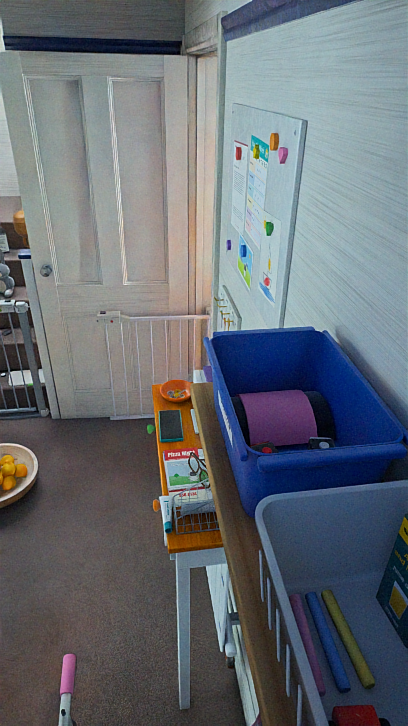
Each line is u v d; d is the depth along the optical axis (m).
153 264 2.406
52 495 2.353
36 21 1.928
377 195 0.544
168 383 1.655
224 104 1.325
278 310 0.912
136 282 2.444
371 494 0.412
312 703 0.268
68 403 2.803
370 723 0.329
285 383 0.700
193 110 2.079
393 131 0.503
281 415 0.614
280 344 0.669
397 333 0.521
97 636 1.767
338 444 0.611
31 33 1.945
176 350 2.671
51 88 1.967
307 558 0.434
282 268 0.870
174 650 1.728
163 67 1.950
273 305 0.941
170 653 1.719
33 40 1.943
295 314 0.851
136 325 2.500
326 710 0.358
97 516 2.246
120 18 1.964
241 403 0.632
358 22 0.561
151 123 2.067
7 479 2.326
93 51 2.002
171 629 1.794
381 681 0.376
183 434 1.458
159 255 2.384
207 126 2.122
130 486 2.413
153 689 1.618
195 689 1.620
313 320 0.766
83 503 2.312
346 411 0.592
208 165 2.210
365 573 0.454
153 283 2.452
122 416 2.806
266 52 0.919
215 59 1.992
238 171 1.162
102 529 2.182
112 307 2.500
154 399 1.613
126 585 1.945
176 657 1.708
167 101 2.016
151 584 1.951
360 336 0.608
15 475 2.376
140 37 2.009
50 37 1.944
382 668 0.384
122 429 2.800
